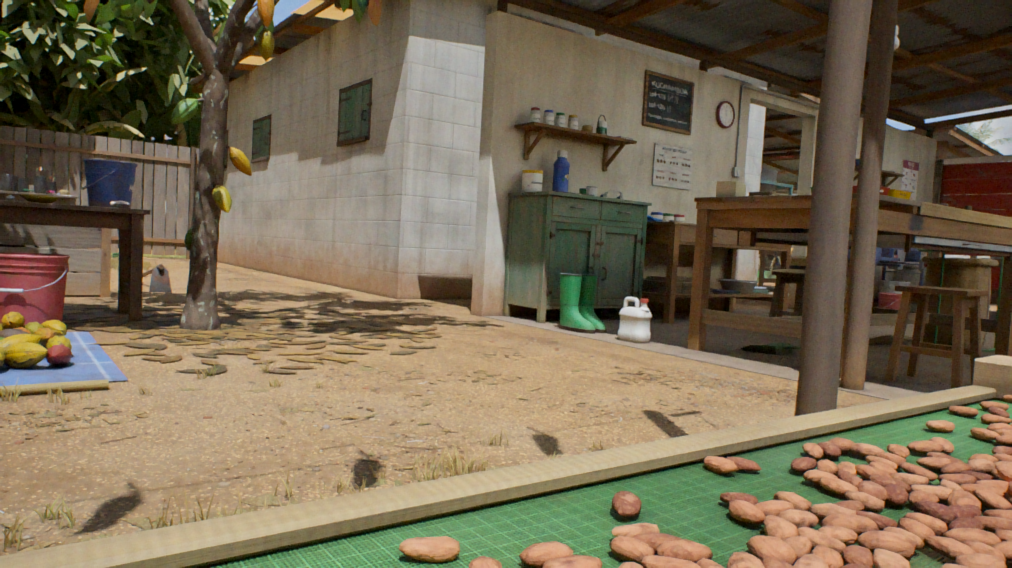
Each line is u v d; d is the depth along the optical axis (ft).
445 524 1.099
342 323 14.254
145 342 10.658
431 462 5.609
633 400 8.454
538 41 17.371
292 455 5.658
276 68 29.493
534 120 16.923
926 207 11.471
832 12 4.347
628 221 17.573
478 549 1.016
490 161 16.823
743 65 23.563
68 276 16.270
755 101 22.955
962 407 2.120
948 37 21.097
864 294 9.812
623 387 9.222
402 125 20.423
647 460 1.395
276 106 29.448
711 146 21.537
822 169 4.392
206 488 4.840
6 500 4.447
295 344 11.258
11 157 33.811
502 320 16.386
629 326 13.755
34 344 8.241
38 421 6.211
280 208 28.927
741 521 1.189
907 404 2.061
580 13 19.255
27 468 5.034
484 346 12.178
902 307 10.724
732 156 22.171
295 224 27.492
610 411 7.813
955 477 1.420
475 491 1.158
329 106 24.839
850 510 1.187
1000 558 1.038
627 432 6.952
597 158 18.830
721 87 21.589
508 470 1.259
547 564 0.926
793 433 1.695
